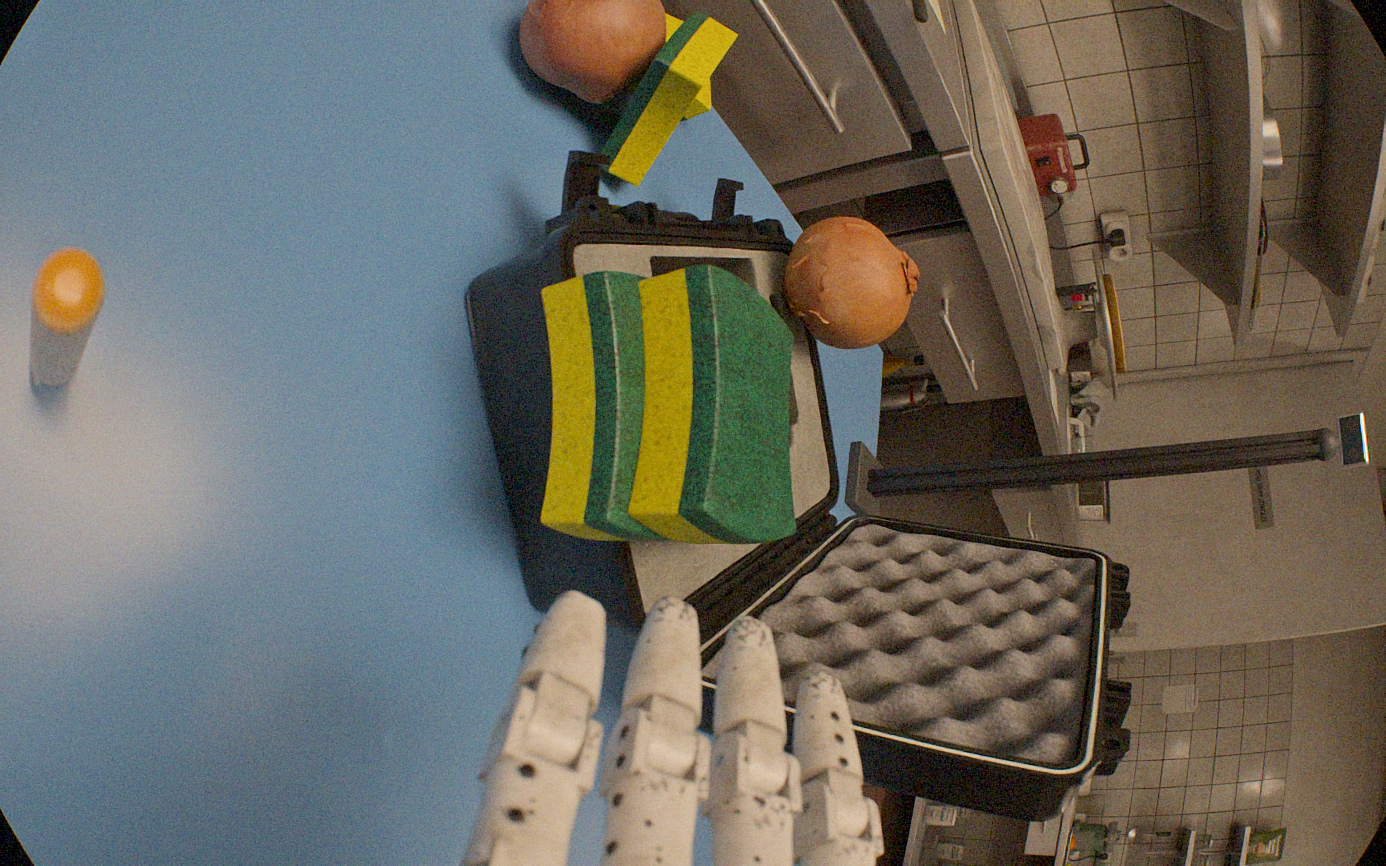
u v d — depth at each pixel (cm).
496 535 28.6
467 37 28.2
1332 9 66.3
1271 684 240.1
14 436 12.4
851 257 34.0
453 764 24.9
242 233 19.5
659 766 10.4
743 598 31.2
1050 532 160.5
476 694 26.5
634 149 34.0
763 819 10.2
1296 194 113.3
